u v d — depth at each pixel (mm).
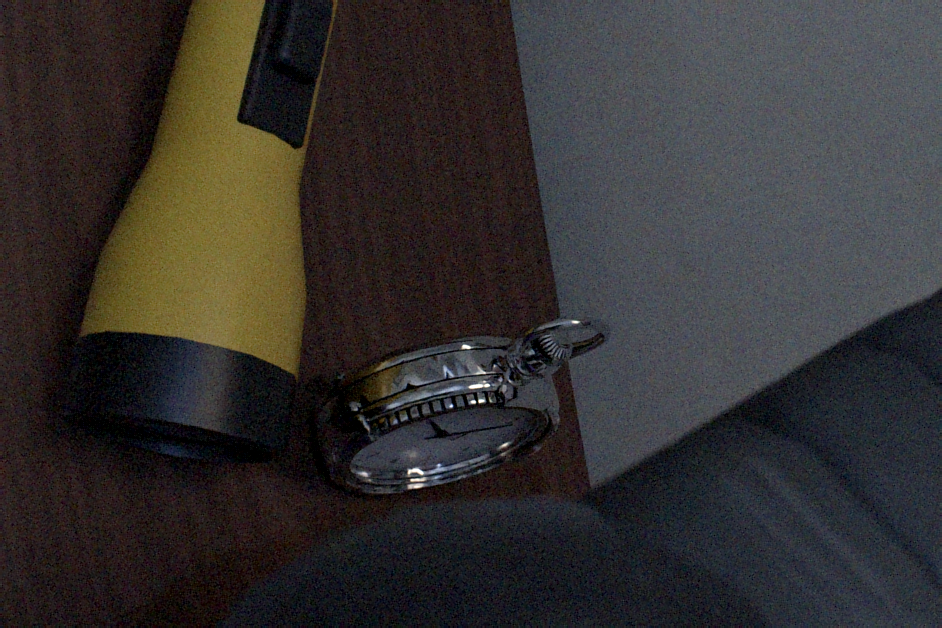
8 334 171
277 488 214
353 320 238
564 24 307
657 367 300
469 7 284
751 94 276
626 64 297
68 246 183
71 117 187
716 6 280
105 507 182
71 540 175
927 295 255
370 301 243
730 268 284
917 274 256
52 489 173
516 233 287
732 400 288
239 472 207
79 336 170
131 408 159
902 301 259
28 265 176
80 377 164
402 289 251
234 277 172
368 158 248
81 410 161
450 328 262
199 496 199
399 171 256
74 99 188
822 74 265
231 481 205
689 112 287
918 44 251
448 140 271
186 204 174
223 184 178
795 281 274
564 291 315
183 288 167
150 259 168
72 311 182
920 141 253
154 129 202
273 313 177
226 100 185
